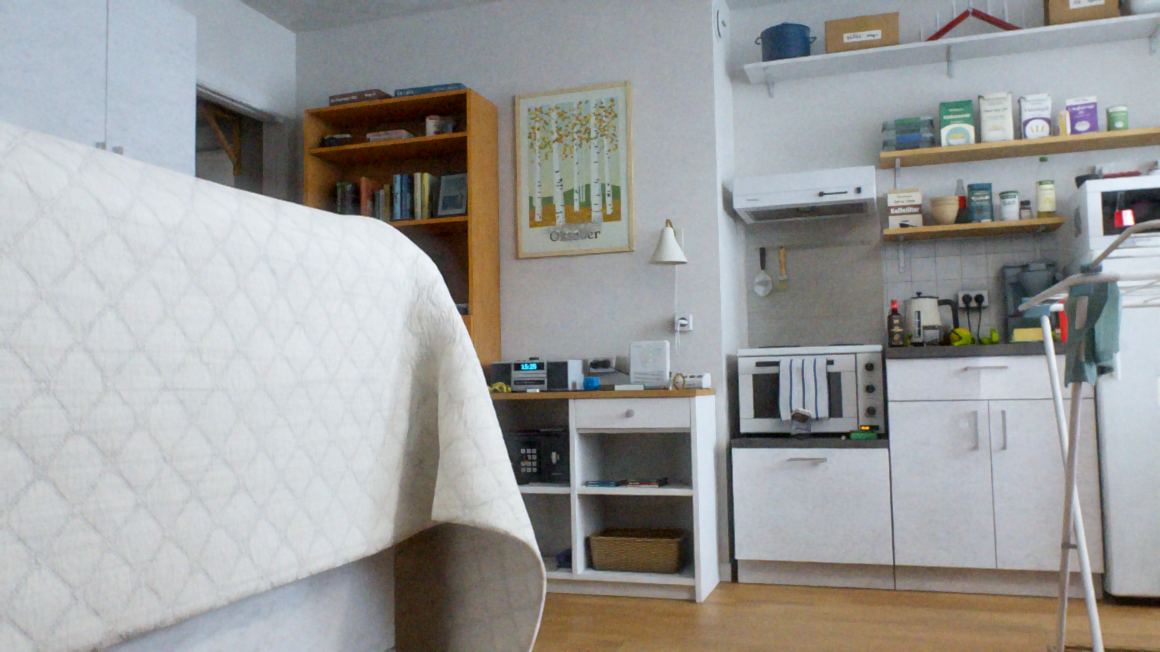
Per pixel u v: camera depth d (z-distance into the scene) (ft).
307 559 3.312
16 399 2.252
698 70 12.790
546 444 12.376
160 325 2.707
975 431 11.053
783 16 14.064
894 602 10.885
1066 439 5.684
